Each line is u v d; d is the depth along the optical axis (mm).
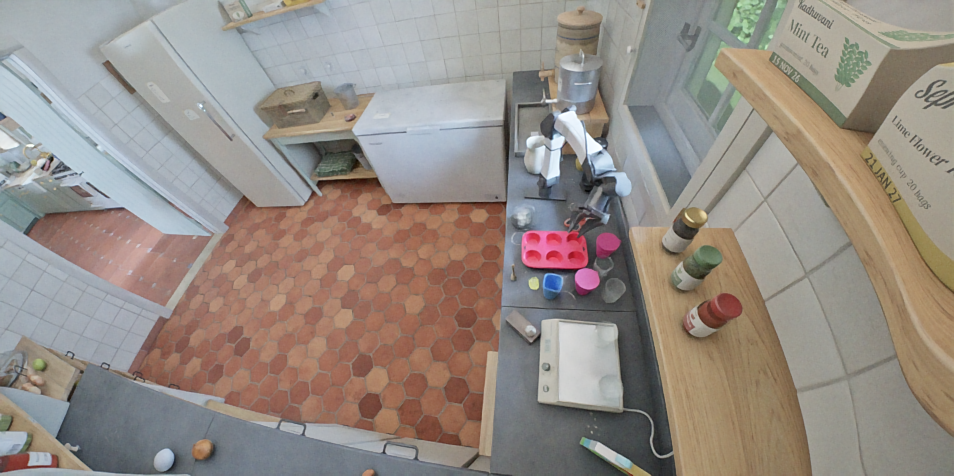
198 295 2342
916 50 110
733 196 500
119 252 2925
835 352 280
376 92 2229
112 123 1779
